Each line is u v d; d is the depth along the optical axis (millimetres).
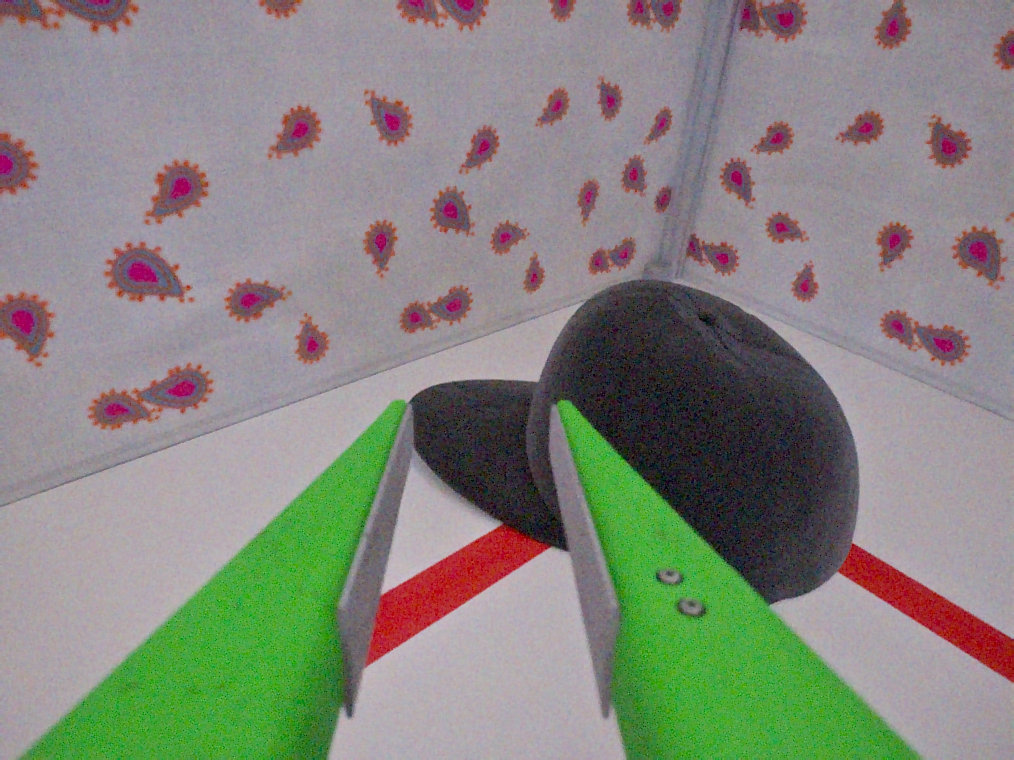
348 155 375
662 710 65
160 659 67
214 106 317
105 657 269
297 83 338
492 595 310
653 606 79
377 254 420
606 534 96
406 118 389
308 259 389
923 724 270
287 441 395
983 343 473
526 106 446
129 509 339
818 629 307
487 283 499
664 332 311
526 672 278
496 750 249
